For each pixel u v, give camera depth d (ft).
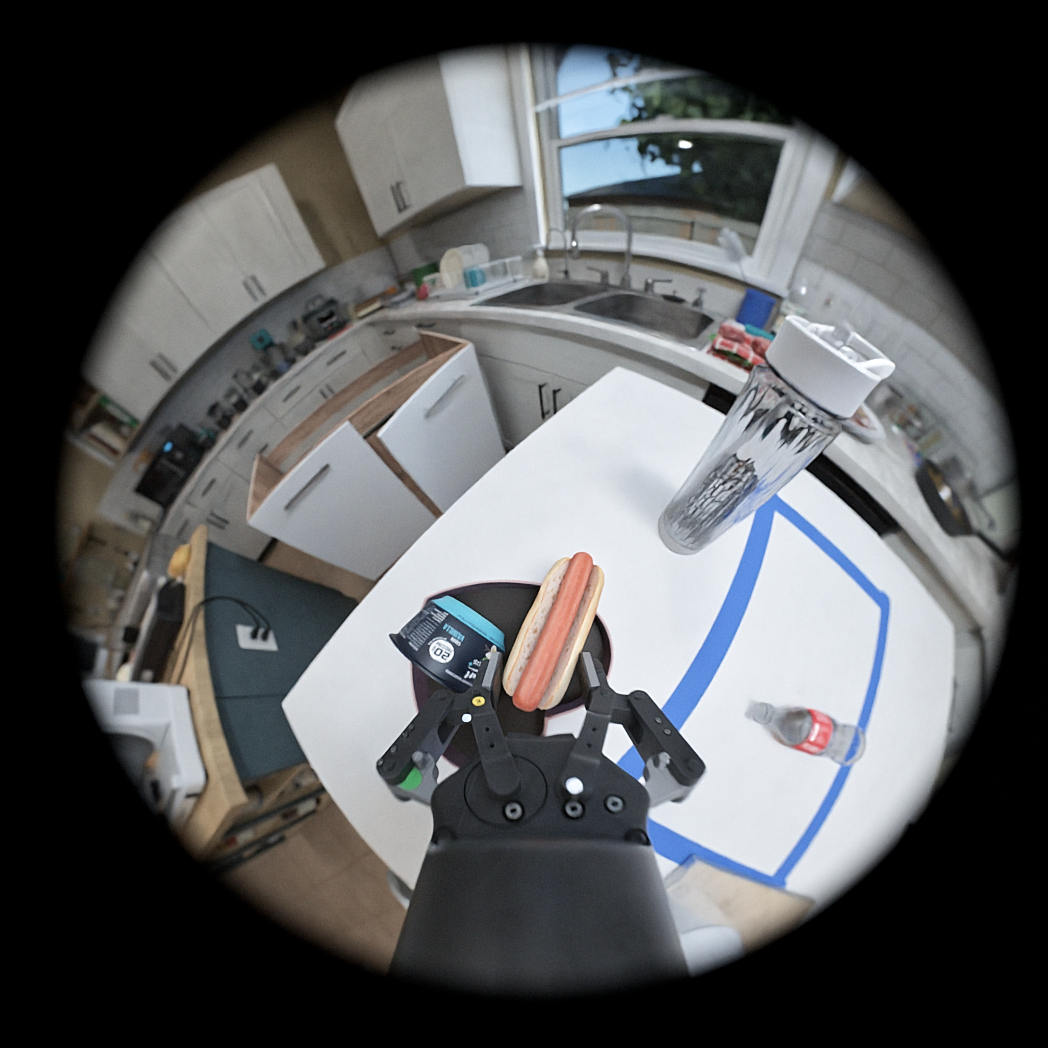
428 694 0.684
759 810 0.317
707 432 1.110
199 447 2.356
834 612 0.594
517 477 1.076
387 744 0.600
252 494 1.707
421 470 2.283
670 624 0.732
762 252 1.047
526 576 0.870
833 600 0.618
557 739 0.269
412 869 0.317
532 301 2.724
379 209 1.793
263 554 4.457
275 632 1.587
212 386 2.341
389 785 0.173
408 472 2.125
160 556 1.318
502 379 2.992
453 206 1.988
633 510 0.945
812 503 0.844
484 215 2.182
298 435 2.511
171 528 1.876
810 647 0.567
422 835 0.412
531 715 0.639
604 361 1.822
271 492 1.631
